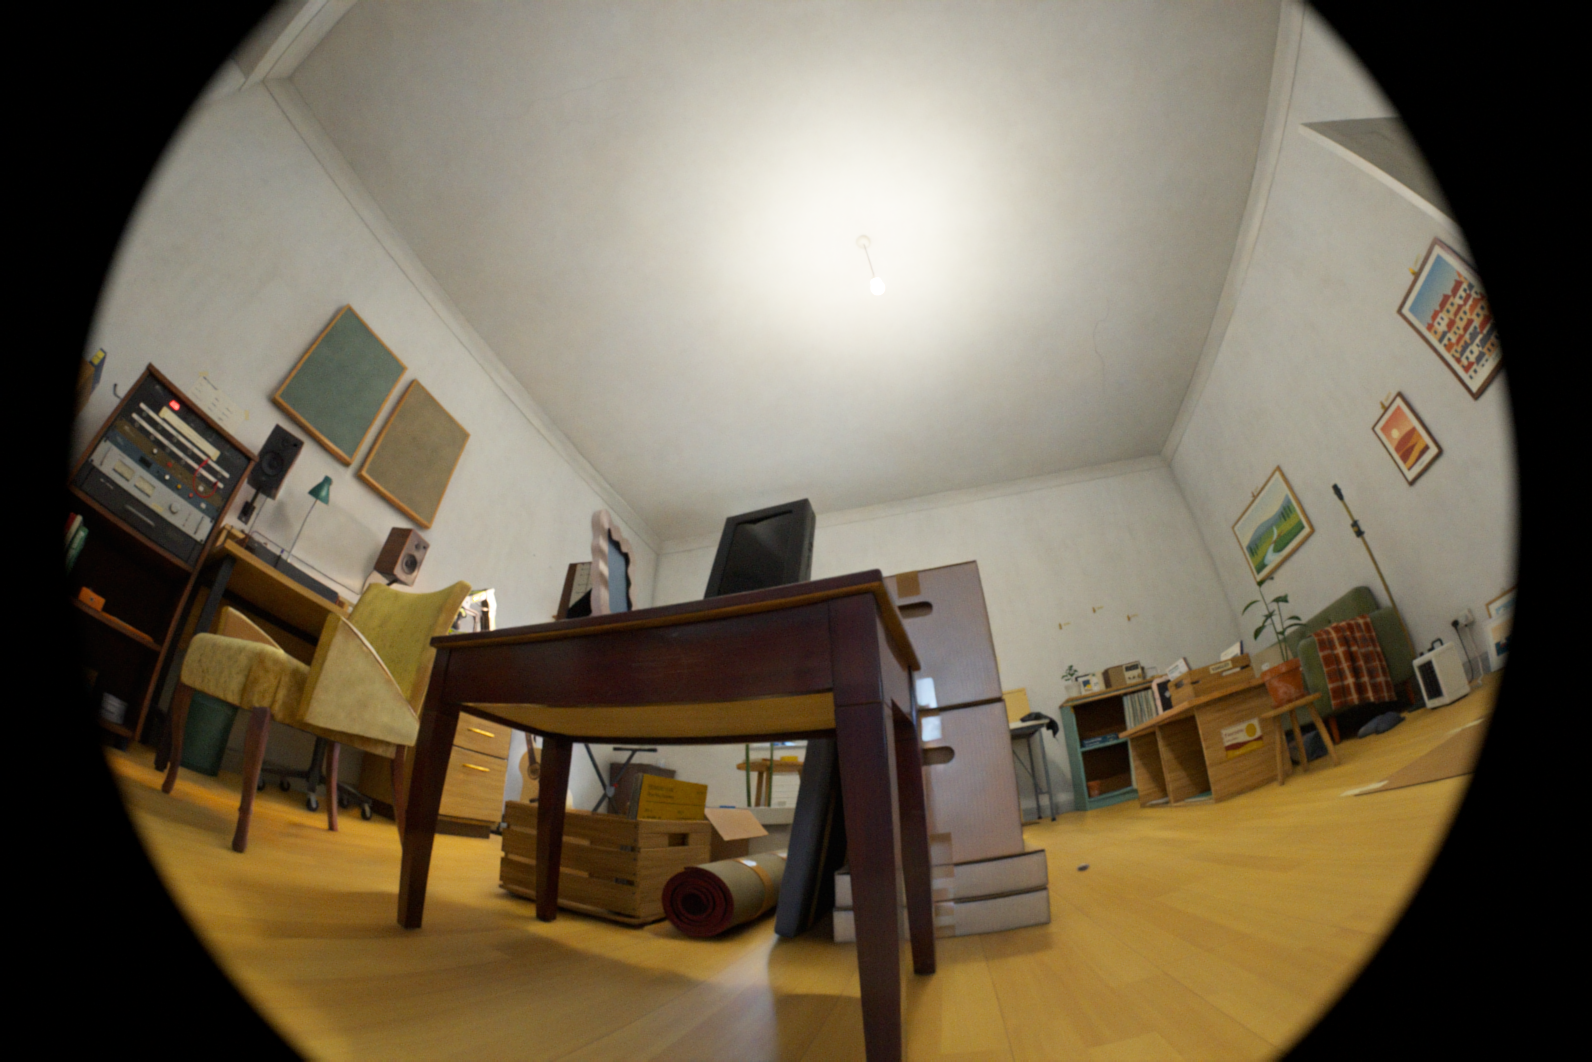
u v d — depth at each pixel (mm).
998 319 3002
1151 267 2510
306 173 1492
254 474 1271
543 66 1585
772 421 3828
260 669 566
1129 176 2028
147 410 689
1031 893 639
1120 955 384
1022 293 2814
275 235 1396
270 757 1223
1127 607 3603
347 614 1313
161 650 680
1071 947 463
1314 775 960
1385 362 1327
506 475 3221
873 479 4464
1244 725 1370
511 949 485
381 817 1435
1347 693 1338
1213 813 1104
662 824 921
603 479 4354
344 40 1124
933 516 4641
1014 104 1813
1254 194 1870
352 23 1071
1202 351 3020
